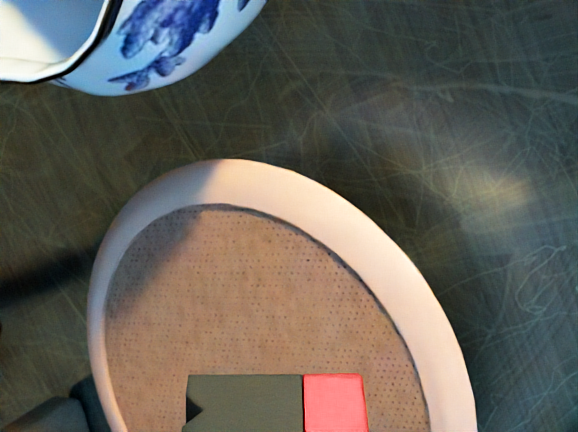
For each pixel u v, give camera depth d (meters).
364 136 0.390
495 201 0.371
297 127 0.404
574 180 0.355
